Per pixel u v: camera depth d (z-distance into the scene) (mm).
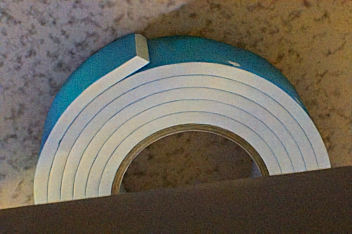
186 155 273
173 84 239
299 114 246
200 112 243
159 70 237
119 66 236
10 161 269
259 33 262
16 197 273
